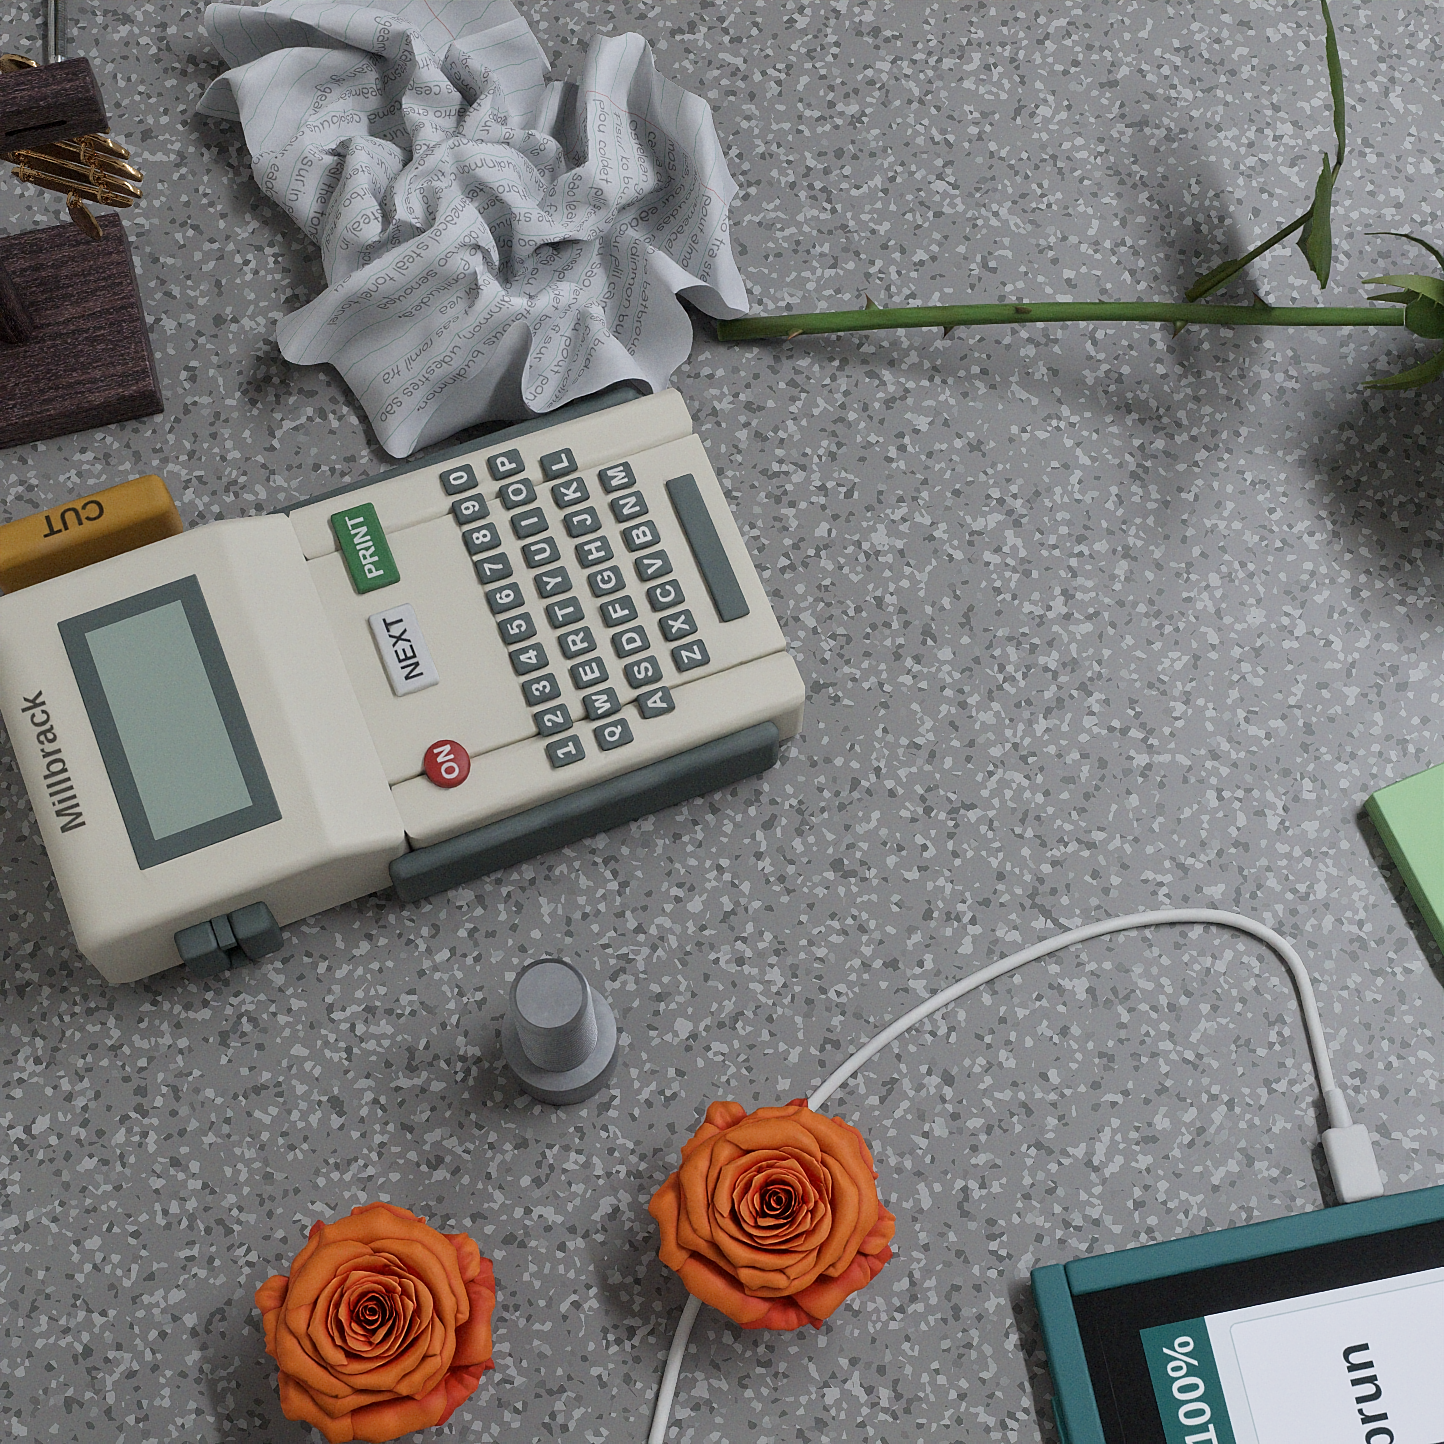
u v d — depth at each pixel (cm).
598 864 75.5
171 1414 70.8
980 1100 73.5
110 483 78.9
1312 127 82.9
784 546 78.5
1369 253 81.6
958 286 81.1
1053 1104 73.5
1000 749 76.6
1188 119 82.9
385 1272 68.6
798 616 77.8
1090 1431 69.8
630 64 80.4
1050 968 74.6
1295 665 77.4
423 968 74.5
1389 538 78.7
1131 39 83.8
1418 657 77.5
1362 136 82.8
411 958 74.6
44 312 79.0
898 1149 73.1
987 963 74.7
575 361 78.8
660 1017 74.1
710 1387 71.1
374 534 74.0
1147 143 82.7
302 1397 67.9
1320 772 76.5
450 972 74.5
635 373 76.8
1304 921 75.1
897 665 77.4
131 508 74.0
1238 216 81.9
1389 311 75.9
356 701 72.7
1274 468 79.3
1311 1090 73.6
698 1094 73.5
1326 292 81.1
